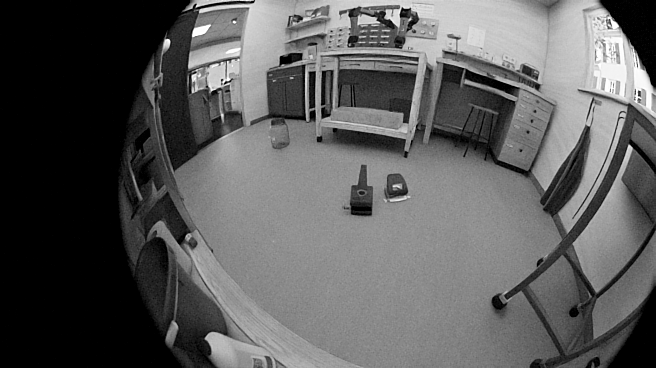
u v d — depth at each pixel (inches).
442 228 34.93
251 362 4.66
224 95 107.89
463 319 19.73
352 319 18.75
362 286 23.18
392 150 62.94
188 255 11.42
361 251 28.30
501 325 18.14
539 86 49.80
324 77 86.77
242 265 20.26
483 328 18.18
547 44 40.33
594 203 8.49
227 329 7.73
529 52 48.38
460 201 43.19
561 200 38.87
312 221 31.80
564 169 37.65
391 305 21.29
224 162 44.10
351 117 56.79
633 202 9.12
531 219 40.29
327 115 97.71
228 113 121.30
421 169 54.03
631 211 9.51
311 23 66.04
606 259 14.46
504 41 50.79
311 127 76.90
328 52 41.94
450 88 74.50
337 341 15.72
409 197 41.58
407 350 15.89
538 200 49.42
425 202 41.17
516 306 20.55
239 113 113.44
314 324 16.92
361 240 30.18
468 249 30.94
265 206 32.37
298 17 59.84
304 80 73.18
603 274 13.68
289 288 20.21
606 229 17.25
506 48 52.62
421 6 52.12
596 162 23.89
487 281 25.17
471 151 75.37
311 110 82.34
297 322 16.41
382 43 63.11
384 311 20.42
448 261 28.47
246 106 71.18
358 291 22.41
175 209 15.93
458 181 51.23
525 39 45.04
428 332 18.18
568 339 11.12
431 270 26.77
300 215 32.44
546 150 52.61
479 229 35.64
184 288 4.32
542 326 16.00
